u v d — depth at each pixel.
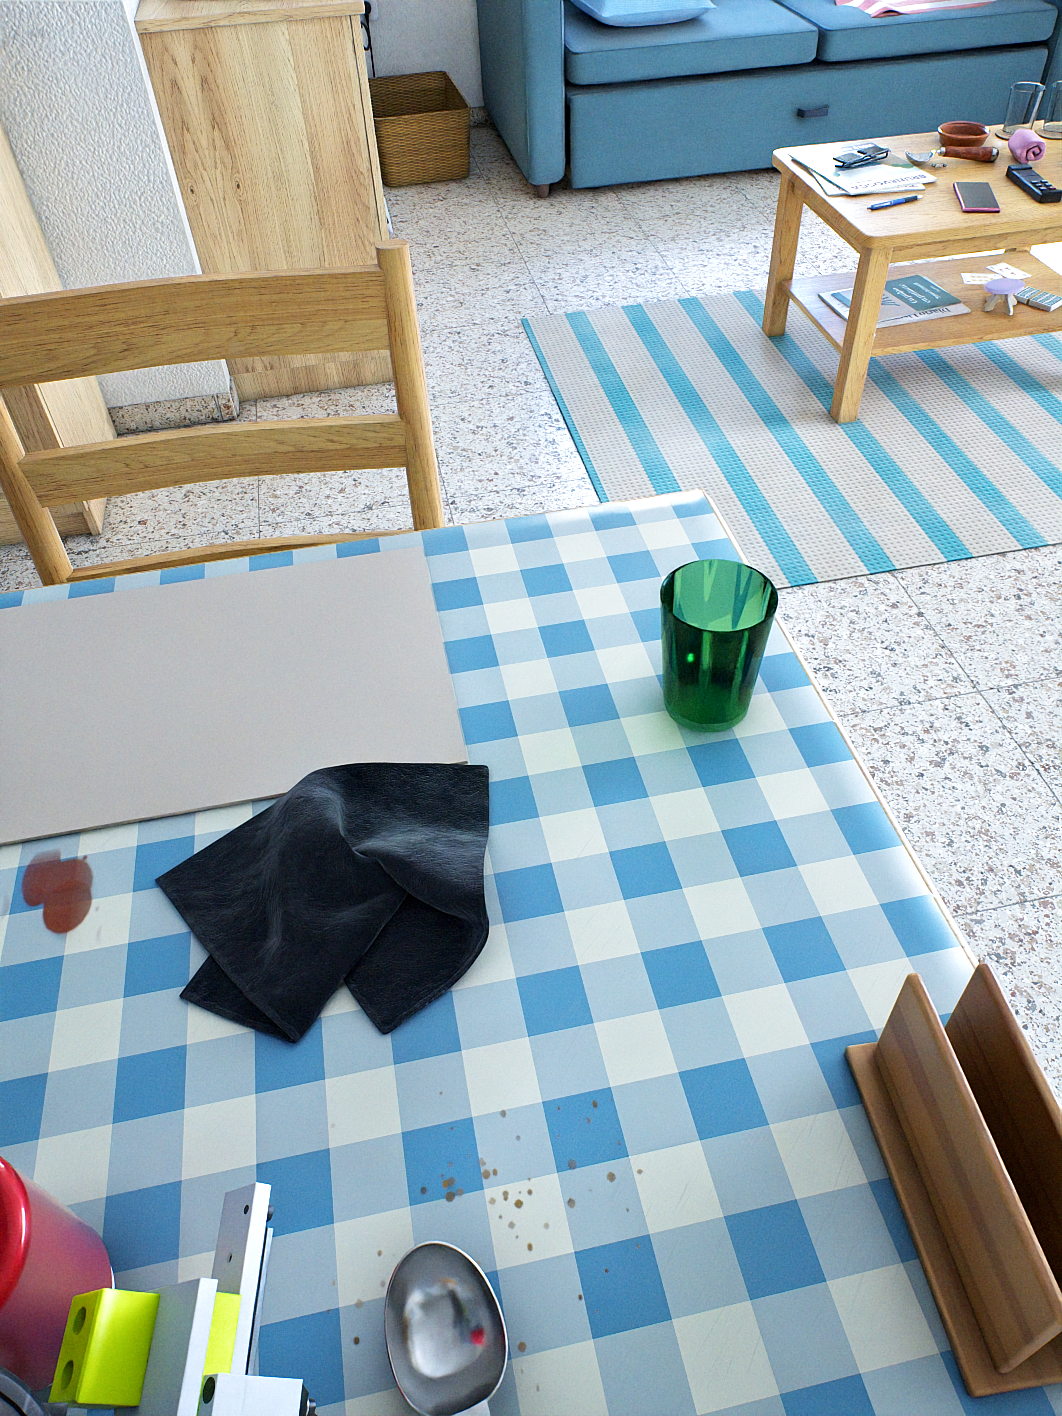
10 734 0.689
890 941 0.560
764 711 0.685
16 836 0.628
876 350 2.284
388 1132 0.497
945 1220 0.443
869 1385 0.417
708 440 2.316
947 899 1.453
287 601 0.778
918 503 2.118
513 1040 0.528
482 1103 0.505
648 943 0.565
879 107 3.368
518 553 0.816
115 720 0.695
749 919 0.573
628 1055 0.520
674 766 0.654
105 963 0.567
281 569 0.807
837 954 0.556
